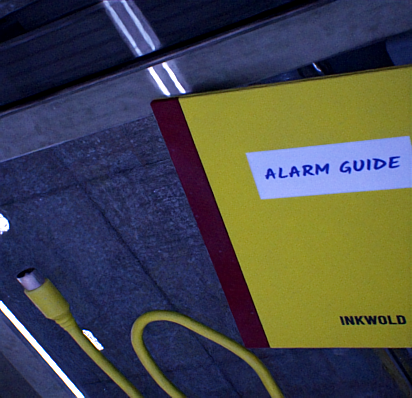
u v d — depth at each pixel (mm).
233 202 303
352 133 272
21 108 316
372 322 321
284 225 303
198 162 296
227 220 309
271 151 285
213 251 320
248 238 312
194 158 295
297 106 271
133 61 299
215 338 348
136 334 360
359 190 285
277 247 311
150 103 286
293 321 332
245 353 350
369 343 328
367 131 270
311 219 298
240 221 308
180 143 293
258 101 274
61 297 359
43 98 311
